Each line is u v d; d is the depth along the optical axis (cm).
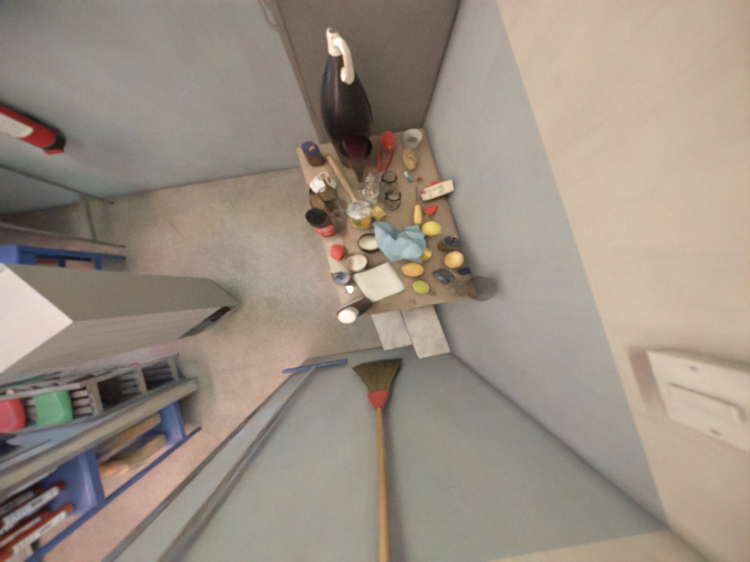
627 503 32.9
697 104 17.4
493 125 39.3
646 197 22.0
